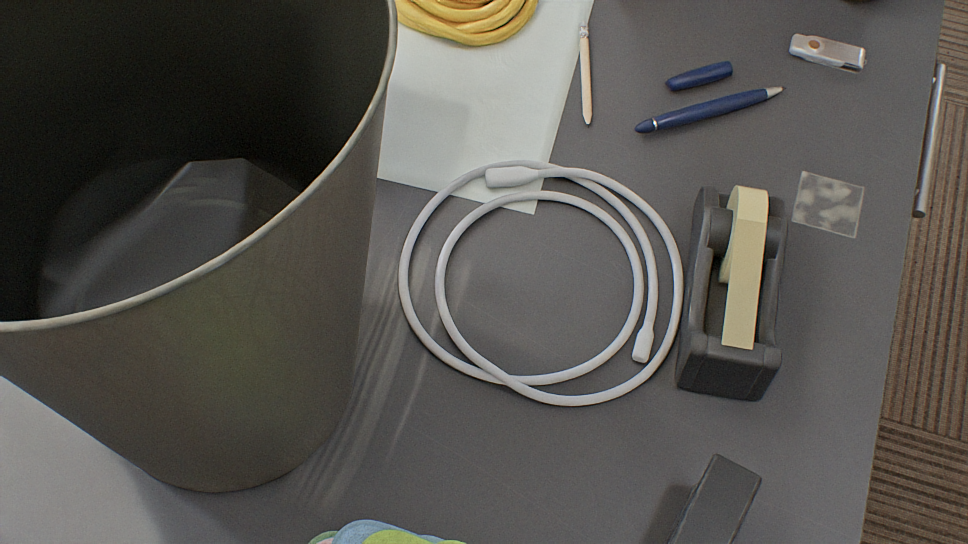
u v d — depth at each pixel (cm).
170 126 69.2
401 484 73.9
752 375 73.7
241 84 67.4
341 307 62.2
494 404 76.7
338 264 57.7
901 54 92.2
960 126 192.6
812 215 84.5
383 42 55.7
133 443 62.4
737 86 90.3
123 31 62.3
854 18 93.9
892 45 92.6
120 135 67.8
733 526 67.4
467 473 74.3
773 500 73.8
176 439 61.9
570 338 79.2
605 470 74.6
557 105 89.0
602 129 88.0
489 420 76.1
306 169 71.4
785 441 75.8
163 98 67.3
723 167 86.5
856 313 80.6
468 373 77.2
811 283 81.7
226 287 49.5
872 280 81.9
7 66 58.8
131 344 49.6
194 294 48.3
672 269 82.1
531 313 80.1
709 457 75.2
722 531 67.3
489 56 91.2
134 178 70.0
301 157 70.9
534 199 84.4
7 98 59.9
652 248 82.9
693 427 76.2
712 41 92.5
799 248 83.1
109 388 53.5
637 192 85.2
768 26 93.4
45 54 60.3
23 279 65.9
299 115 68.1
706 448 75.5
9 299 64.2
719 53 91.9
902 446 164.5
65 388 53.3
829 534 72.8
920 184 100.4
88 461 74.2
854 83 90.6
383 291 80.7
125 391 54.1
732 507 68.0
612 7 94.0
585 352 78.7
